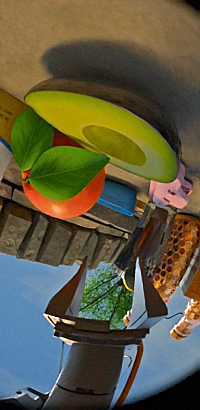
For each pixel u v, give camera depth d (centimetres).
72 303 9.9
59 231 36.6
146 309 7.1
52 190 10.3
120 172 20.1
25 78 8.1
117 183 25.5
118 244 59.3
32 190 12.3
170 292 16.0
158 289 17.4
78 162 9.5
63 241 37.7
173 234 21.0
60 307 9.1
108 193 24.0
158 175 6.9
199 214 16.4
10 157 12.9
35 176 11.1
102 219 43.0
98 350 5.5
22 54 5.6
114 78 5.7
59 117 6.9
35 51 5.2
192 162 8.2
